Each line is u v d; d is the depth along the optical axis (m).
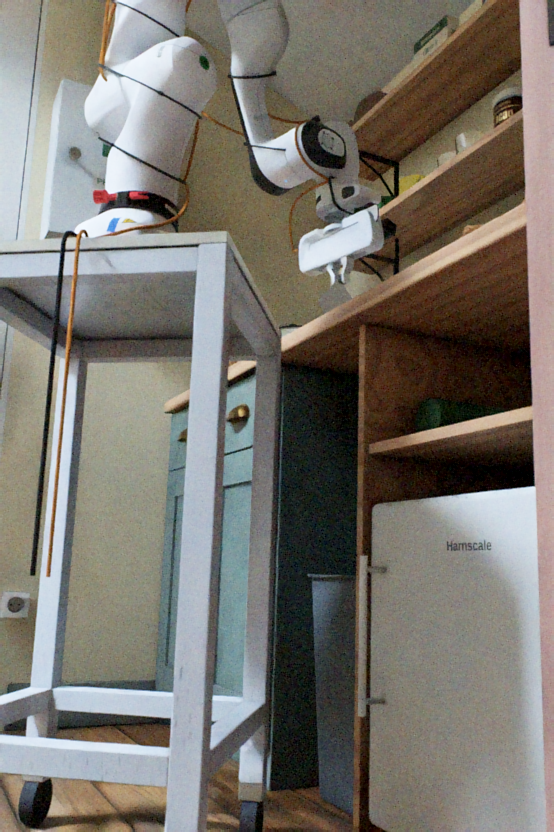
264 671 1.182
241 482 1.680
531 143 0.706
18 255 0.978
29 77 2.172
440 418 1.225
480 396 1.418
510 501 0.960
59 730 1.900
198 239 0.937
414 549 1.124
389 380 1.333
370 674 1.189
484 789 0.942
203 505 0.869
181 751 0.820
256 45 1.385
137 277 0.957
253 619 1.201
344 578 1.381
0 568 1.931
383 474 1.296
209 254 0.930
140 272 0.944
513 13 1.621
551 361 0.651
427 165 2.092
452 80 1.847
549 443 0.643
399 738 1.104
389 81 2.322
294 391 1.602
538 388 0.662
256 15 1.365
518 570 0.934
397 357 1.348
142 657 2.050
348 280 1.484
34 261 0.972
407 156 2.187
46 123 2.172
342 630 1.375
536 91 0.707
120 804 1.329
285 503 1.551
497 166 1.652
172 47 1.126
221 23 2.364
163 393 2.197
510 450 1.197
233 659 1.624
